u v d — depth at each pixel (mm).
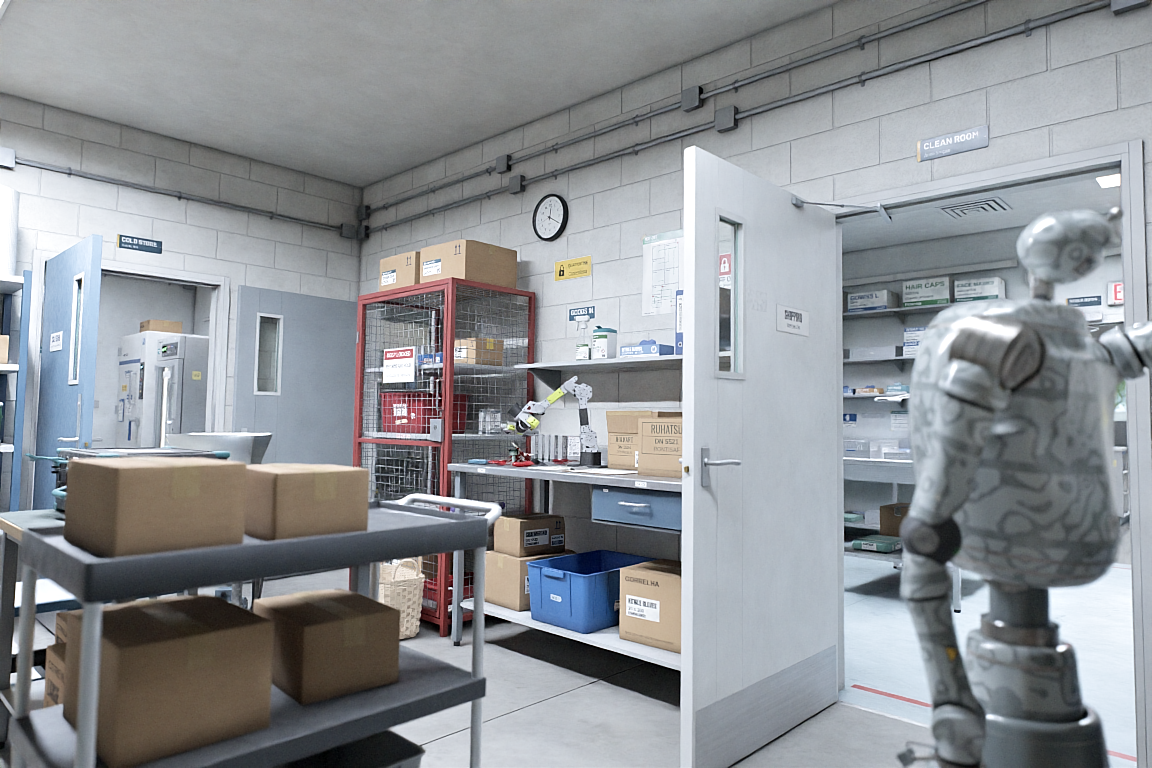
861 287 7823
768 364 2732
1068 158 2612
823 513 3022
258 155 5258
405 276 4538
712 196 2492
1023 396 1188
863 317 7774
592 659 3579
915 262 7455
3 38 3666
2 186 3950
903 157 3020
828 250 3129
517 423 3725
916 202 3012
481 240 4884
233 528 1409
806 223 2989
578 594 3249
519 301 4593
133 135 4779
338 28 3527
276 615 1631
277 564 1354
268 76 4035
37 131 4407
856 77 3148
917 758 1208
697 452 2384
